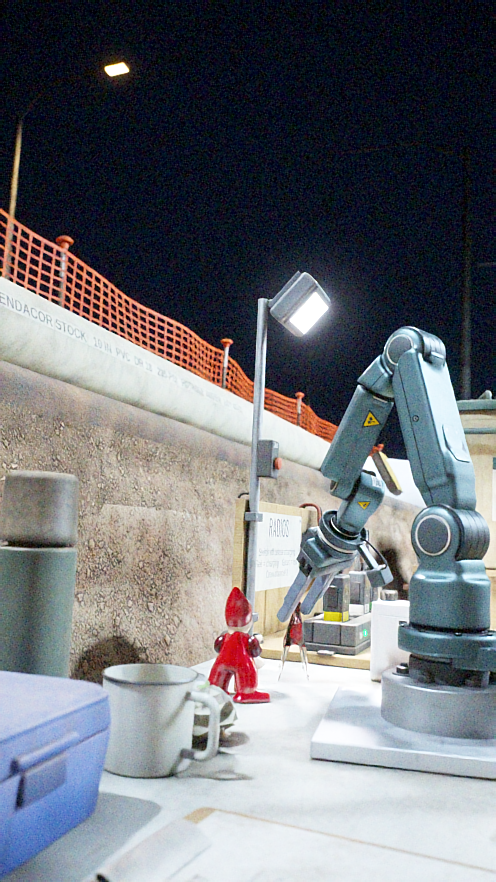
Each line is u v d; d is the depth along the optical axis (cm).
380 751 69.4
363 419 92.5
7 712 46.8
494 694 74.9
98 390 269.0
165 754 63.8
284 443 452.9
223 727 75.6
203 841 49.1
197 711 73.8
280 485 352.2
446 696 74.5
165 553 235.9
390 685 79.1
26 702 49.6
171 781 62.9
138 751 63.2
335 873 46.2
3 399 166.8
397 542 633.9
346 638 124.0
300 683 107.1
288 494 361.2
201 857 47.5
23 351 224.8
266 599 142.7
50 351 234.5
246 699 92.6
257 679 94.1
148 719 63.5
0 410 166.0
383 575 95.7
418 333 87.4
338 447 93.5
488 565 192.0
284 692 100.5
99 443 206.4
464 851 51.4
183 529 248.7
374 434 93.0
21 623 65.2
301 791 61.9
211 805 57.8
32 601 65.5
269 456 131.6
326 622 125.7
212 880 44.5
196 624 242.8
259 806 58.1
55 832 49.4
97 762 54.1
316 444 517.6
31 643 65.1
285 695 98.6
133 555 220.8
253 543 131.8
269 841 50.5
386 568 96.7
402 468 1092.1
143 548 226.5
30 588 65.6
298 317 135.5
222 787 62.0
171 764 64.1
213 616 255.2
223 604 266.5
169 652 221.6
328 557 98.7
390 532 603.1
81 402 196.4
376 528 571.8
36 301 229.4
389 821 56.3
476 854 51.0
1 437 166.0
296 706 92.6
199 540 259.6
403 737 73.3
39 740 46.8
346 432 93.0
